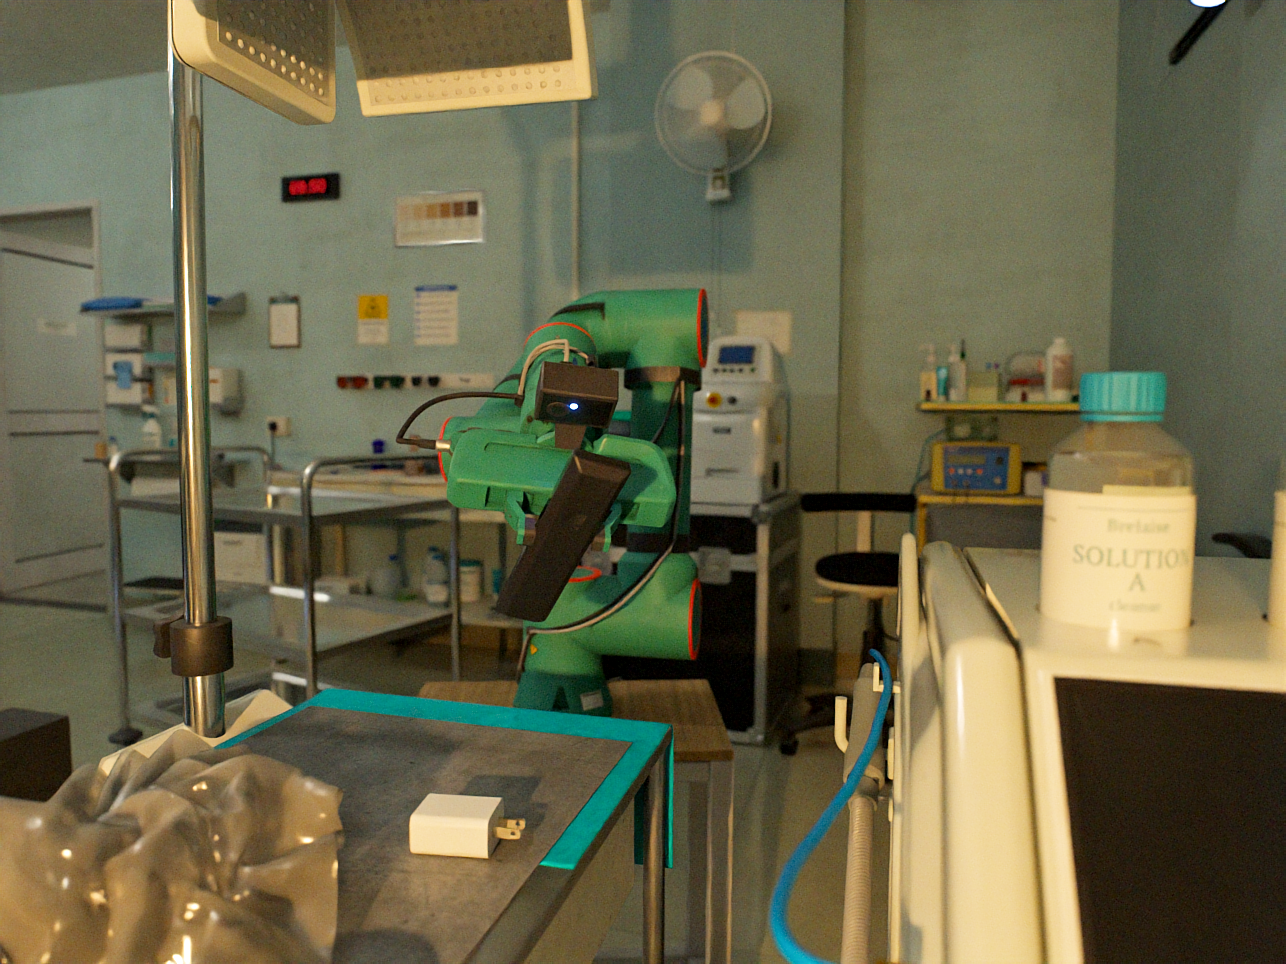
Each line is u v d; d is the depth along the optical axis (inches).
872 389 134.78
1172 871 10.74
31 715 65.53
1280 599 14.60
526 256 148.48
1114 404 14.75
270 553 112.42
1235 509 78.41
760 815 90.98
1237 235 79.19
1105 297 125.08
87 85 170.98
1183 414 93.07
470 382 152.23
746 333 133.50
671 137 134.47
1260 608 15.92
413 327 155.16
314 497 101.14
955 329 130.91
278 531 142.87
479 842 19.95
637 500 30.46
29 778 62.54
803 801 94.30
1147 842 11.02
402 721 28.98
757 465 107.00
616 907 26.56
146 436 166.48
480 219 150.00
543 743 27.15
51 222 237.84
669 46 133.55
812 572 133.38
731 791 46.46
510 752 26.41
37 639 157.63
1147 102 108.02
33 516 203.56
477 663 145.47
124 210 170.53
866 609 137.37
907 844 13.24
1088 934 10.43
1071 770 11.76
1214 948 10.11
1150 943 10.27
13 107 176.50
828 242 129.30
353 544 161.62
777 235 131.22
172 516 172.46
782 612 116.34
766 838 86.03
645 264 136.99
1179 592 14.42
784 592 118.55
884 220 132.54
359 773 24.78
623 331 49.81
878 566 103.00
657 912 28.77
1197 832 10.98
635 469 31.49
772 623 111.82
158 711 96.13
